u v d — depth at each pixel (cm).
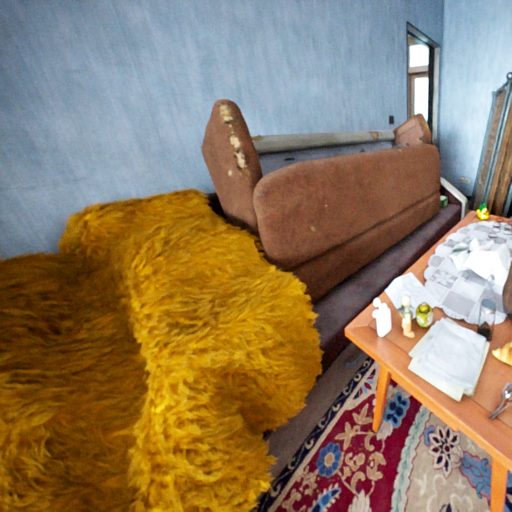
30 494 37.5
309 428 83.3
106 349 55.1
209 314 58.5
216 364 49.5
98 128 81.9
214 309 58.8
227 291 65.0
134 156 90.2
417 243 148.3
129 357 54.8
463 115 322.1
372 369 110.3
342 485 74.9
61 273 67.3
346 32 170.0
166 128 96.7
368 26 188.3
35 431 40.0
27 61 69.1
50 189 75.6
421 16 256.0
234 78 114.6
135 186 91.7
